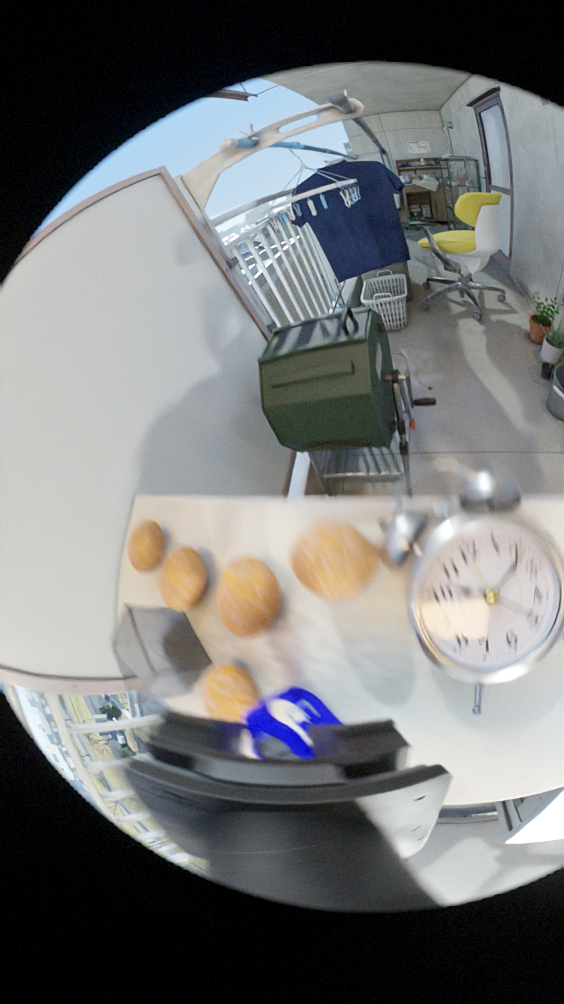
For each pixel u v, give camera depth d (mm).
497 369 1273
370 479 1194
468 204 739
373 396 556
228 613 157
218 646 193
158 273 291
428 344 1458
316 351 546
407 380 696
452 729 130
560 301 953
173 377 422
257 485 757
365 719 147
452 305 1589
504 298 1469
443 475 1119
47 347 113
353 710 152
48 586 141
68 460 206
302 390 579
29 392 103
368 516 210
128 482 337
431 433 1212
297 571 143
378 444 729
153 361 361
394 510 207
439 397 1282
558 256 824
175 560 192
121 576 262
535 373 1208
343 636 178
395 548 147
